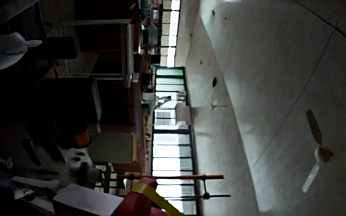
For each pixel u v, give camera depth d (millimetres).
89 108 623
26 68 492
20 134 508
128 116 5022
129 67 2398
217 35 8248
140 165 6754
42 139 630
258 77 4754
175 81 13437
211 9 9174
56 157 726
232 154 5935
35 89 540
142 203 248
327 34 2504
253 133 4960
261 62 4585
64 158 738
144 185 276
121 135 4485
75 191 295
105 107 4780
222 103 7200
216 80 7882
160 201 270
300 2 2983
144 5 3541
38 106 560
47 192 281
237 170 5505
